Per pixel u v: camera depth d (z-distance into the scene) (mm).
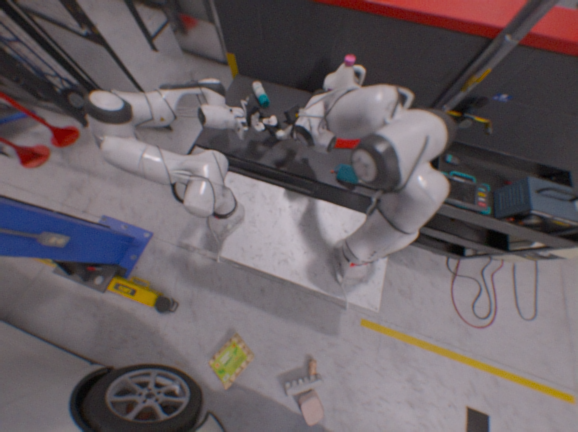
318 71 1097
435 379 1463
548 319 1607
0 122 2064
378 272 915
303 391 1429
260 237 965
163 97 683
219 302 1622
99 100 515
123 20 2874
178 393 1294
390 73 989
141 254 1743
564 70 778
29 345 1231
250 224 987
